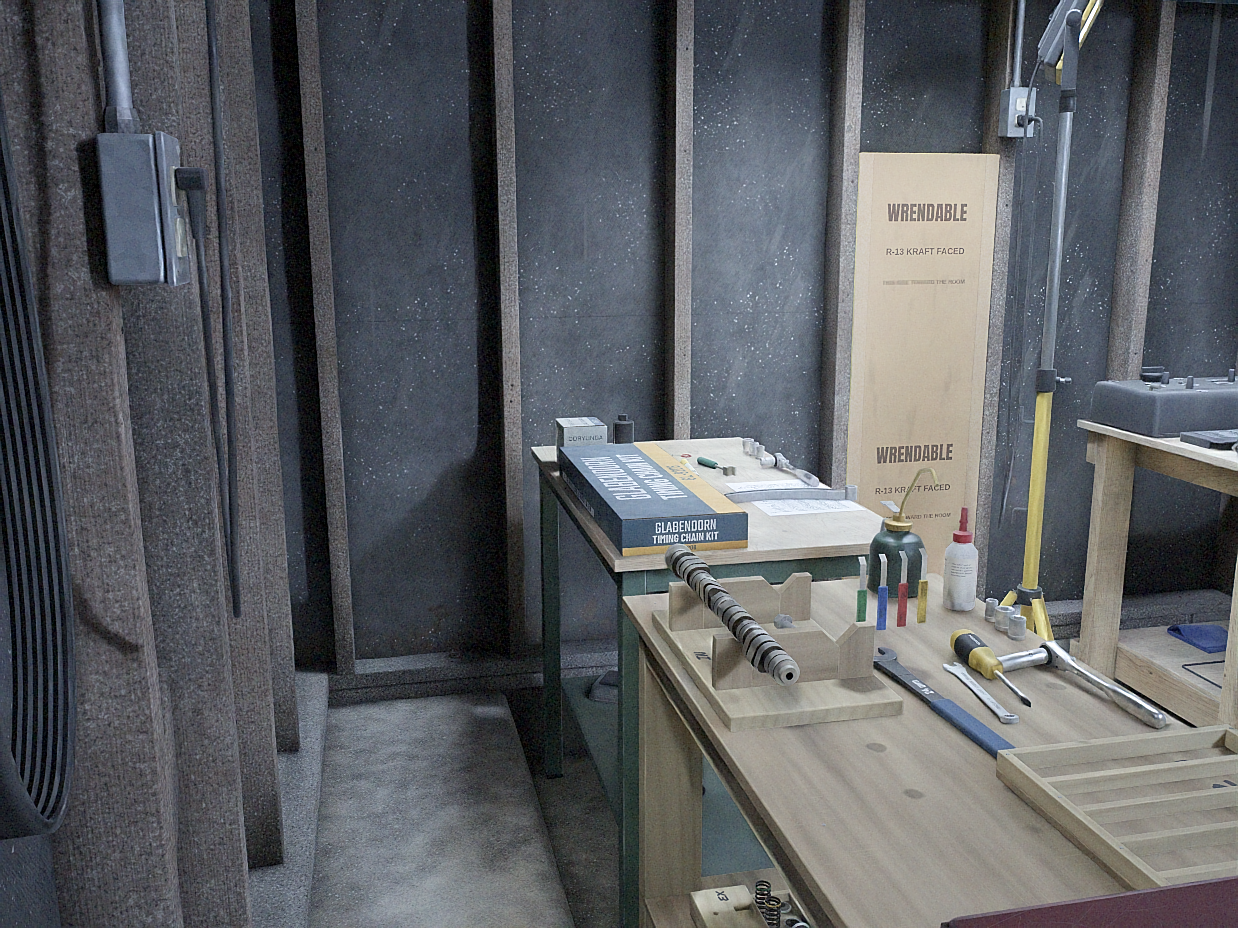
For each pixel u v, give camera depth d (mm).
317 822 2047
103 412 839
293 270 2450
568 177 2536
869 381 2708
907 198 2632
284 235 2431
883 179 2609
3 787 351
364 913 1802
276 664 2144
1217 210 2918
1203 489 3089
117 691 884
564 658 2685
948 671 1329
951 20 2656
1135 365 2858
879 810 1013
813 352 2753
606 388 2659
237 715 1735
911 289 2682
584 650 2714
